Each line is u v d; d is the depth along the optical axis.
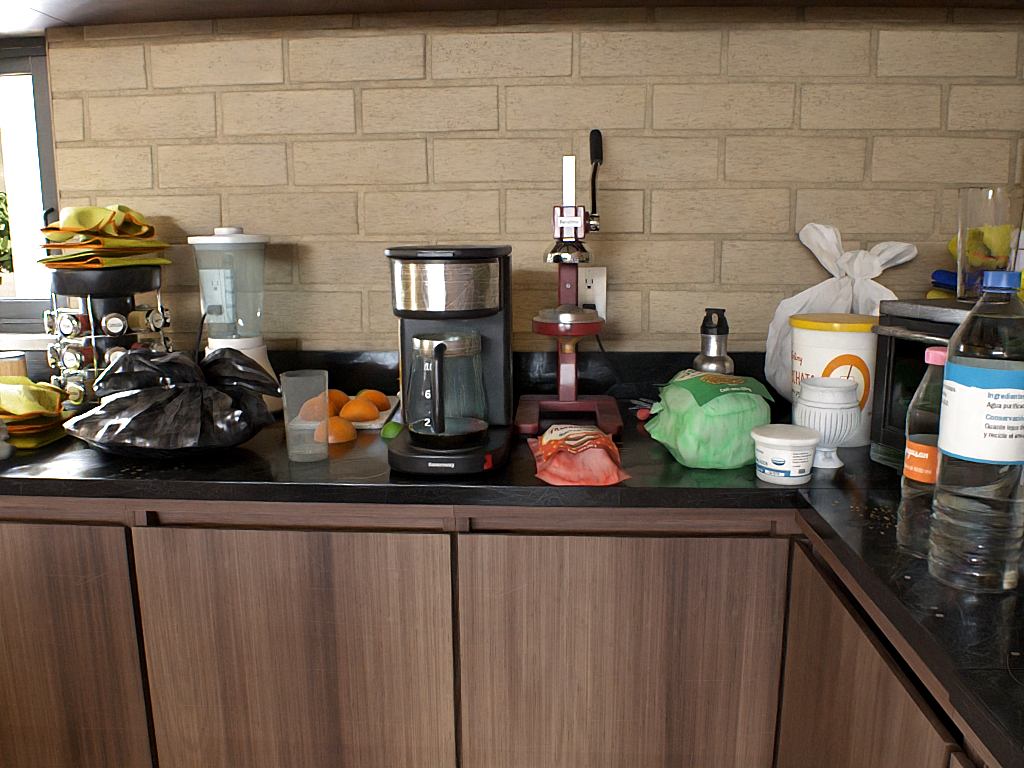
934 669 0.694
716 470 1.210
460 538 1.163
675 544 1.146
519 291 1.724
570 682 1.195
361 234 1.725
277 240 1.737
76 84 1.698
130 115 1.703
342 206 1.714
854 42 1.594
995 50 1.578
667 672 1.183
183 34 1.667
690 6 1.593
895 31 1.584
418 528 1.220
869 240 1.665
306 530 1.180
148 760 1.264
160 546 1.194
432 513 1.159
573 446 1.178
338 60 1.658
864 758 0.850
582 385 1.730
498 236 1.709
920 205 1.644
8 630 1.237
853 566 0.897
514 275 1.719
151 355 1.311
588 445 1.166
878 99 1.611
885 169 1.634
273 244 1.737
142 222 1.558
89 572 1.209
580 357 1.720
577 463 1.163
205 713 1.242
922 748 0.712
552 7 1.603
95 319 1.560
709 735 1.198
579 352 1.718
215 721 1.243
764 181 1.656
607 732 1.206
